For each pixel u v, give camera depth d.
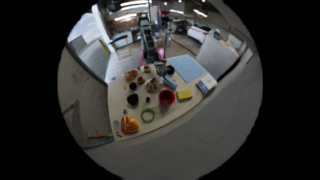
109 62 2.117
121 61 2.072
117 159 0.059
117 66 1.916
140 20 0.349
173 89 0.479
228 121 0.056
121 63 1.999
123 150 0.118
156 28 2.928
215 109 0.140
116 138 0.260
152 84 0.426
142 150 0.109
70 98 0.247
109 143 0.212
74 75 0.377
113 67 1.902
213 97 0.277
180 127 0.193
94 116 0.585
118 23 1.956
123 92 0.461
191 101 0.421
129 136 0.284
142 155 0.083
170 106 0.406
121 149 0.127
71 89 0.295
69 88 0.259
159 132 0.245
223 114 0.086
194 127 0.131
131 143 0.188
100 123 0.634
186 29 4.816
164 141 0.133
